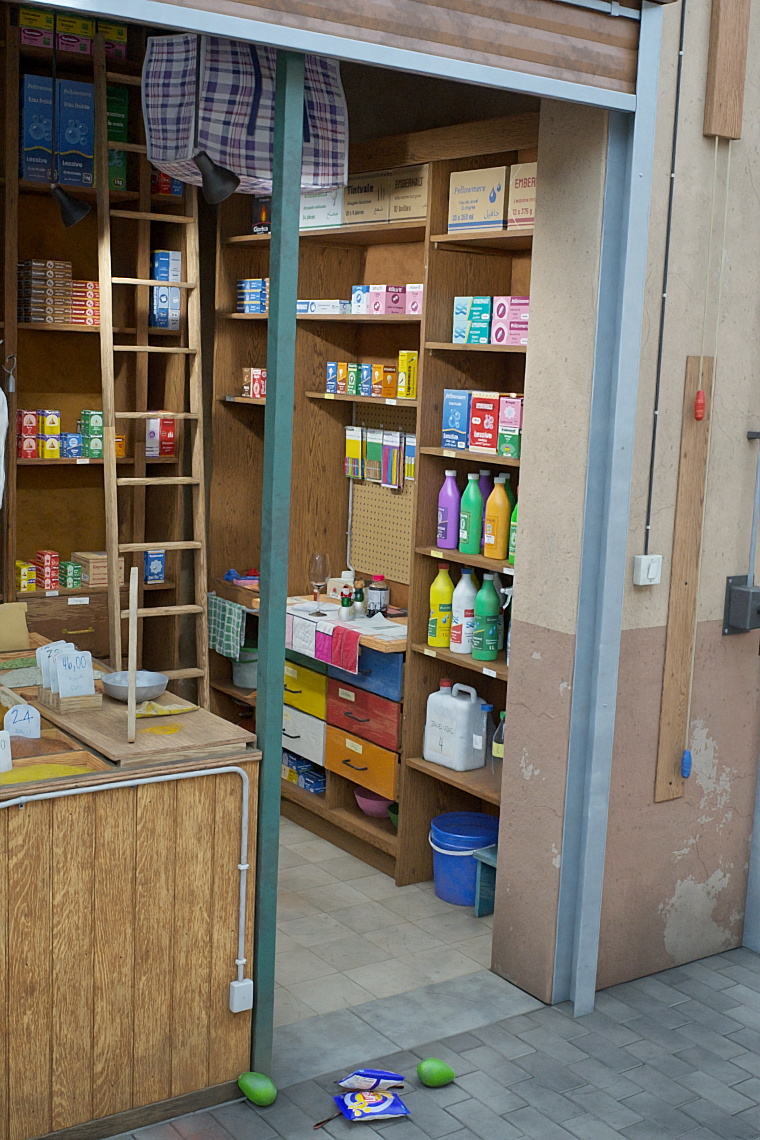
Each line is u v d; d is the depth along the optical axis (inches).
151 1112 129.32
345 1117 132.34
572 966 158.18
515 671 159.25
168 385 227.17
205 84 154.05
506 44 130.54
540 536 154.54
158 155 160.18
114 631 208.33
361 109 212.75
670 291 151.56
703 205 152.51
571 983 158.47
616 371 147.65
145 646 239.40
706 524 160.33
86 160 209.79
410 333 204.92
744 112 154.03
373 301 191.65
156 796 124.98
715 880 170.82
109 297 205.03
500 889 163.49
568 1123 132.92
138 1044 127.73
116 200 220.42
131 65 211.23
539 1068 143.11
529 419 155.03
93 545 232.38
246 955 133.15
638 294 143.65
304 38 117.07
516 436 168.45
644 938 164.92
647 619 157.08
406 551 208.01
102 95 202.88
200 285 236.97
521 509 156.94
